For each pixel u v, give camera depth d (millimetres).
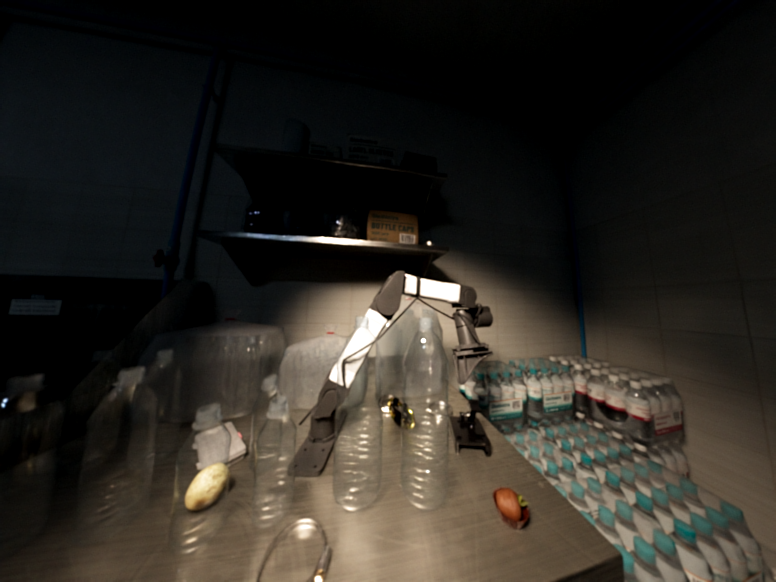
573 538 231
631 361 859
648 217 820
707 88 659
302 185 810
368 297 885
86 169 713
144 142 767
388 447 394
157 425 419
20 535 207
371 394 632
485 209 1069
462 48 1084
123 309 670
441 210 1012
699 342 668
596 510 413
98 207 707
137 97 780
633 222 872
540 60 1123
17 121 681
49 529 215
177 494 271
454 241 1004
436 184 796
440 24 983
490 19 957
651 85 808
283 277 822
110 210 715
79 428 402
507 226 1085
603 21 938
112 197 721
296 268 837
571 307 1112
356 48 1031
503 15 940
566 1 879
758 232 561
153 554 202
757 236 563
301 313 820
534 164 1188
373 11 938
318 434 388
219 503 263
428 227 984
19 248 641
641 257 841
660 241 781
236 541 220
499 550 220
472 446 399
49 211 672
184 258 751
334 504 272
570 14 922
